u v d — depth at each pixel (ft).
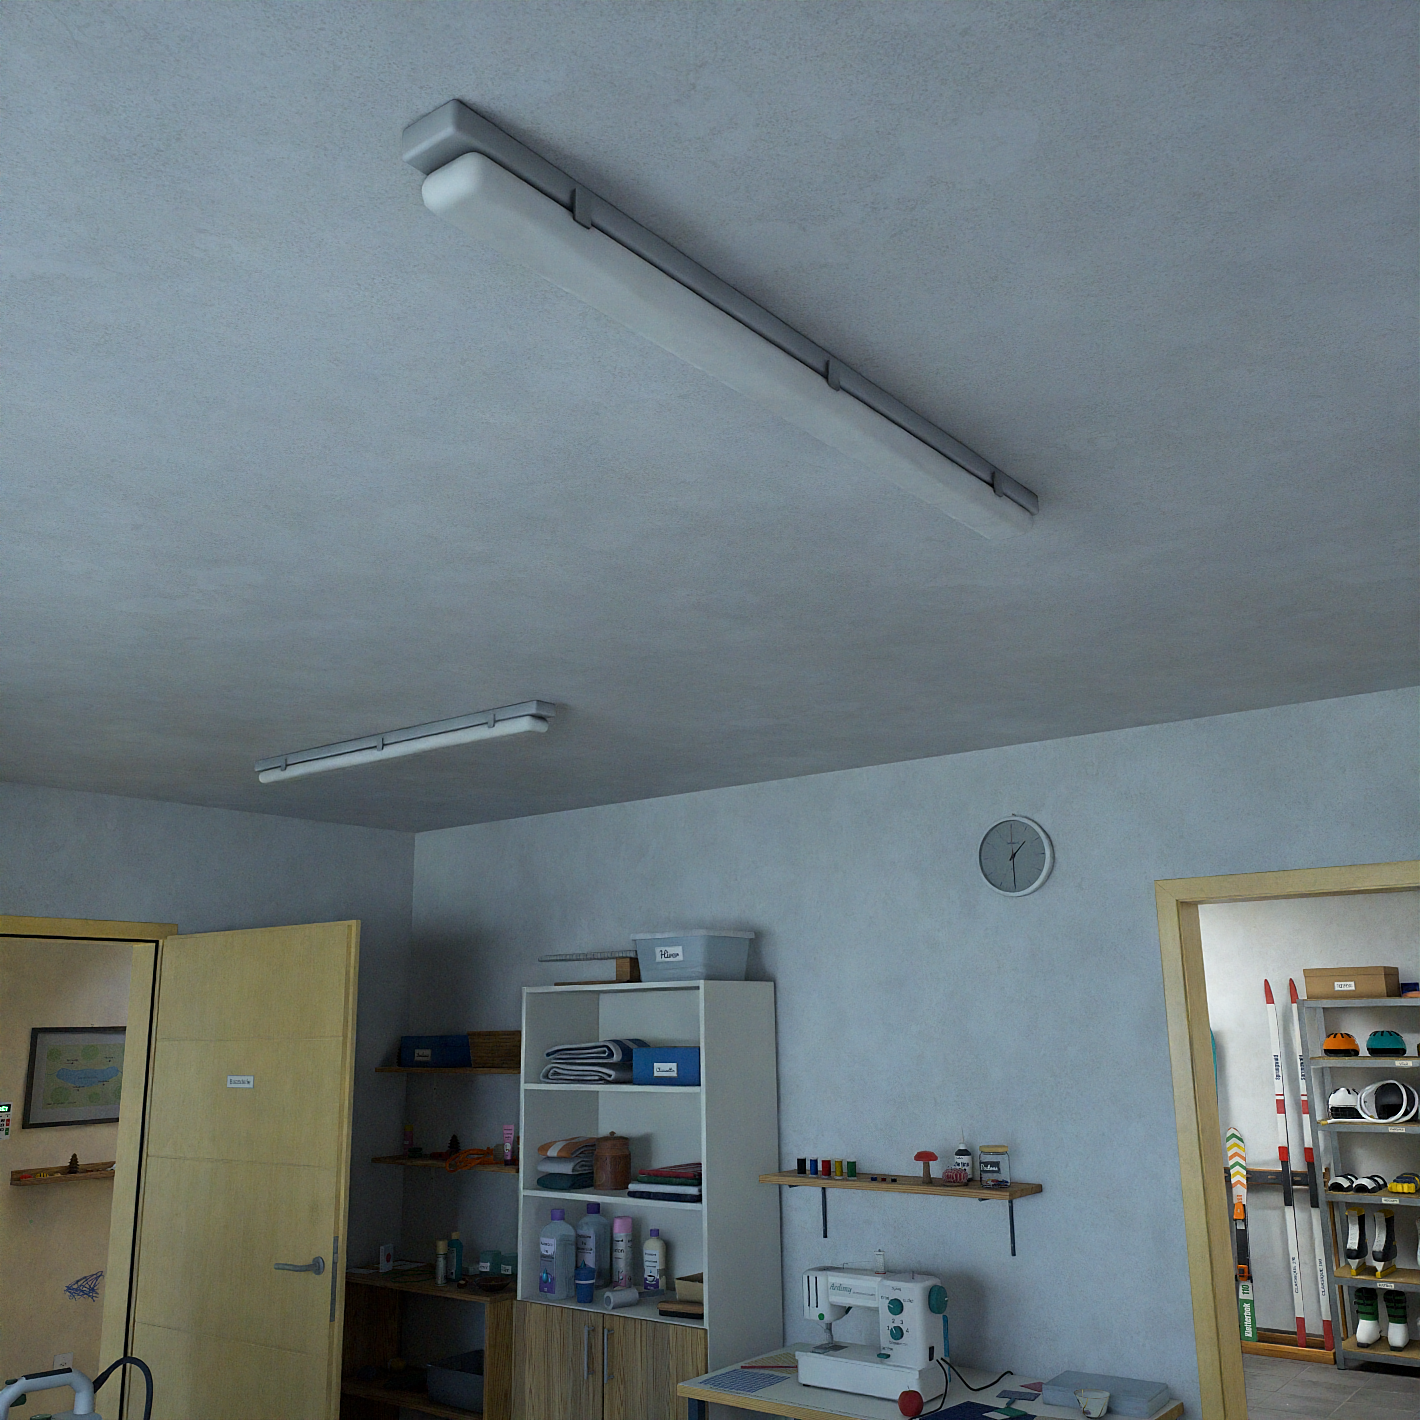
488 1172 16.910
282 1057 13.940
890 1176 13.342
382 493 6.877
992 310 5.197
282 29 3.676
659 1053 14.105
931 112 4.056
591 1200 14.140
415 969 18.395
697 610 8.916
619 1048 14.542
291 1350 13.107
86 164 4.233
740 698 11.359
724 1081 13.752
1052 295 5.097
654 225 4.607
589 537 7.547
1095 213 4.581
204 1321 13.926
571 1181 14.590
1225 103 4.038
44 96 3.923
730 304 4.951
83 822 15.147
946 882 13.692
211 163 4.238
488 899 17.752
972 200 4.496
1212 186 4.442
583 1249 15.024
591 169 4.300
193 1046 14.852
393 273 4.873
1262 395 5.950
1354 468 6.767
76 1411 8.803
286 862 17.160
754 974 14.947
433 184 4.048
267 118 4.034
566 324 5.248
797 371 5.246
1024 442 6.396
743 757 13.893
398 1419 17.029
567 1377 13.855
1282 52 3.828
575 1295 14.618
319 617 8.930
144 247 4.686
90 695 10.891
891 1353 11.656
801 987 14.541
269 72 3.840
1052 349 5.509
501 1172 16.774
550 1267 14.478
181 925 15.894
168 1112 14.906
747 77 3.893
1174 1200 11.806
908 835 14.055
